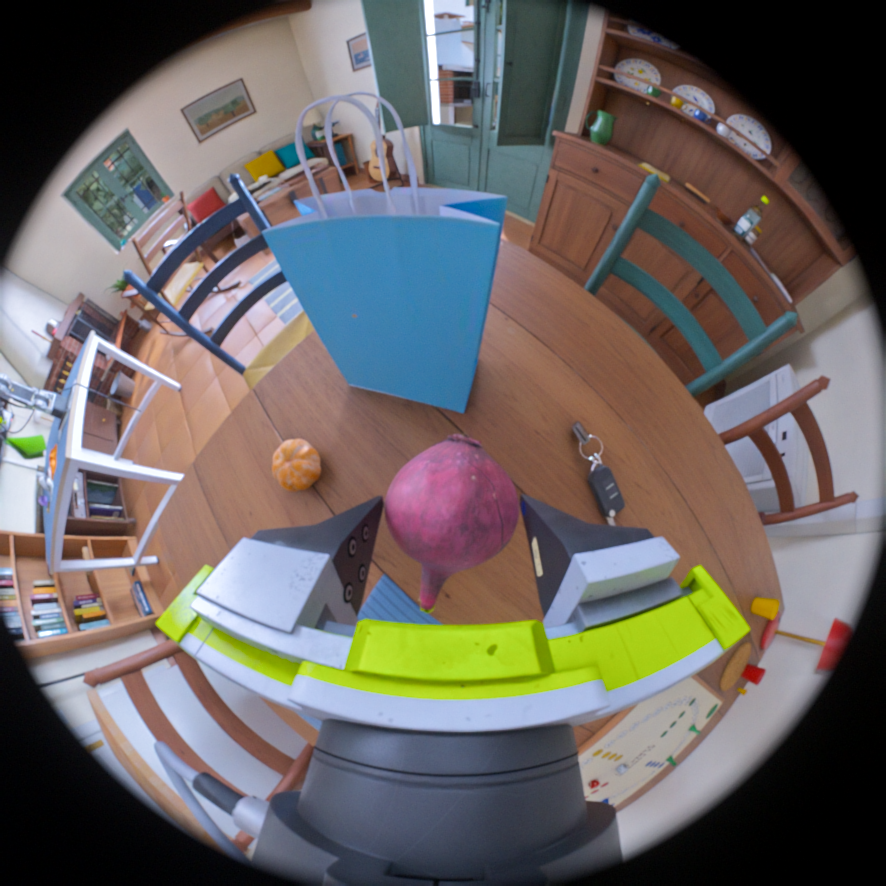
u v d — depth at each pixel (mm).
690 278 607
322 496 268
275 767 134
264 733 348
